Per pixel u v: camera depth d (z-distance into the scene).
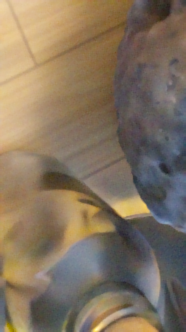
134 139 0.200
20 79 0.238
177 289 0.177
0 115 0.239
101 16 0.242
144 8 0.209
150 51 0.192
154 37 0.192
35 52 0.238
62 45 0.240
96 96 0.248
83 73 0.245
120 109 0.204
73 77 0.244
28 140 0.245
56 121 0.246
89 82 0.246
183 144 0.191
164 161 0.195
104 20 0.242
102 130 0.252
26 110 0.242
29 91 0.240
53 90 0.243
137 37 0.200
